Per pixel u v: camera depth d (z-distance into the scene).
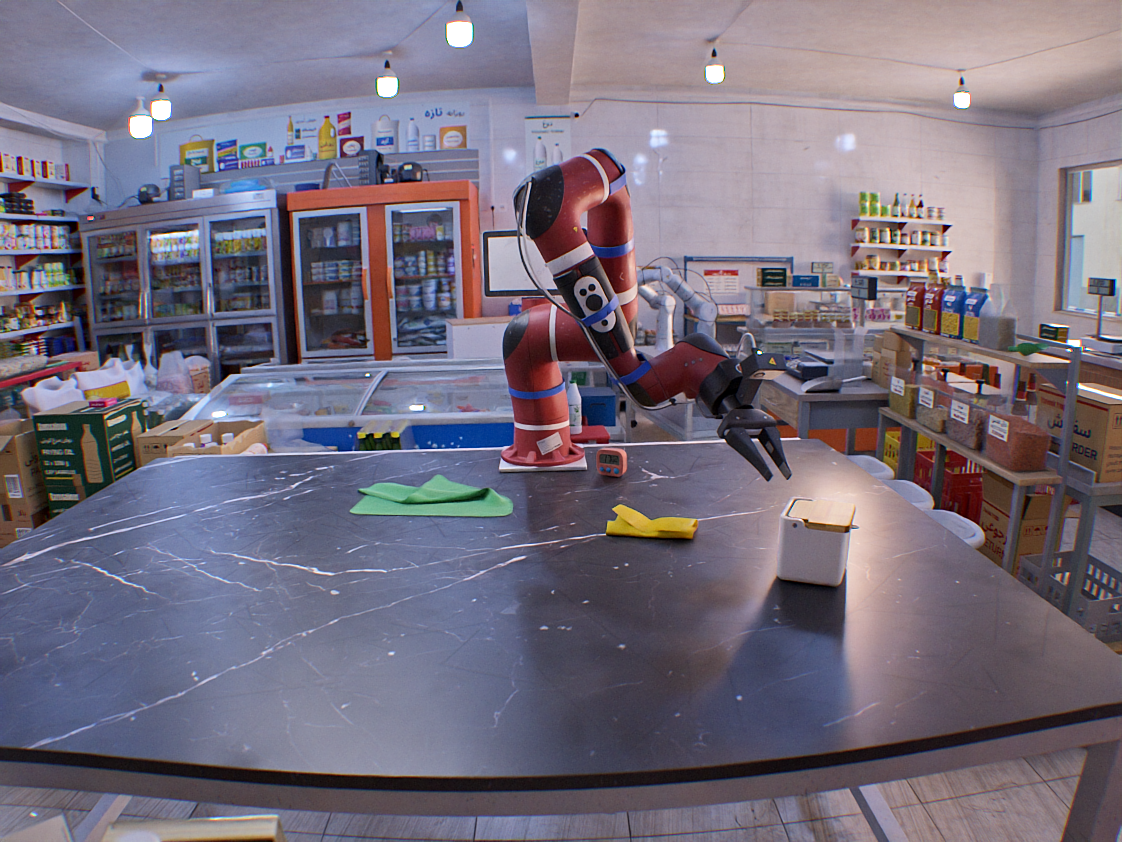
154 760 0.678
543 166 6.555
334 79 5.630
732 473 1.687
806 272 6.829
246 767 0.682
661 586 1.117
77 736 0.701
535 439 1.761
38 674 0.817
